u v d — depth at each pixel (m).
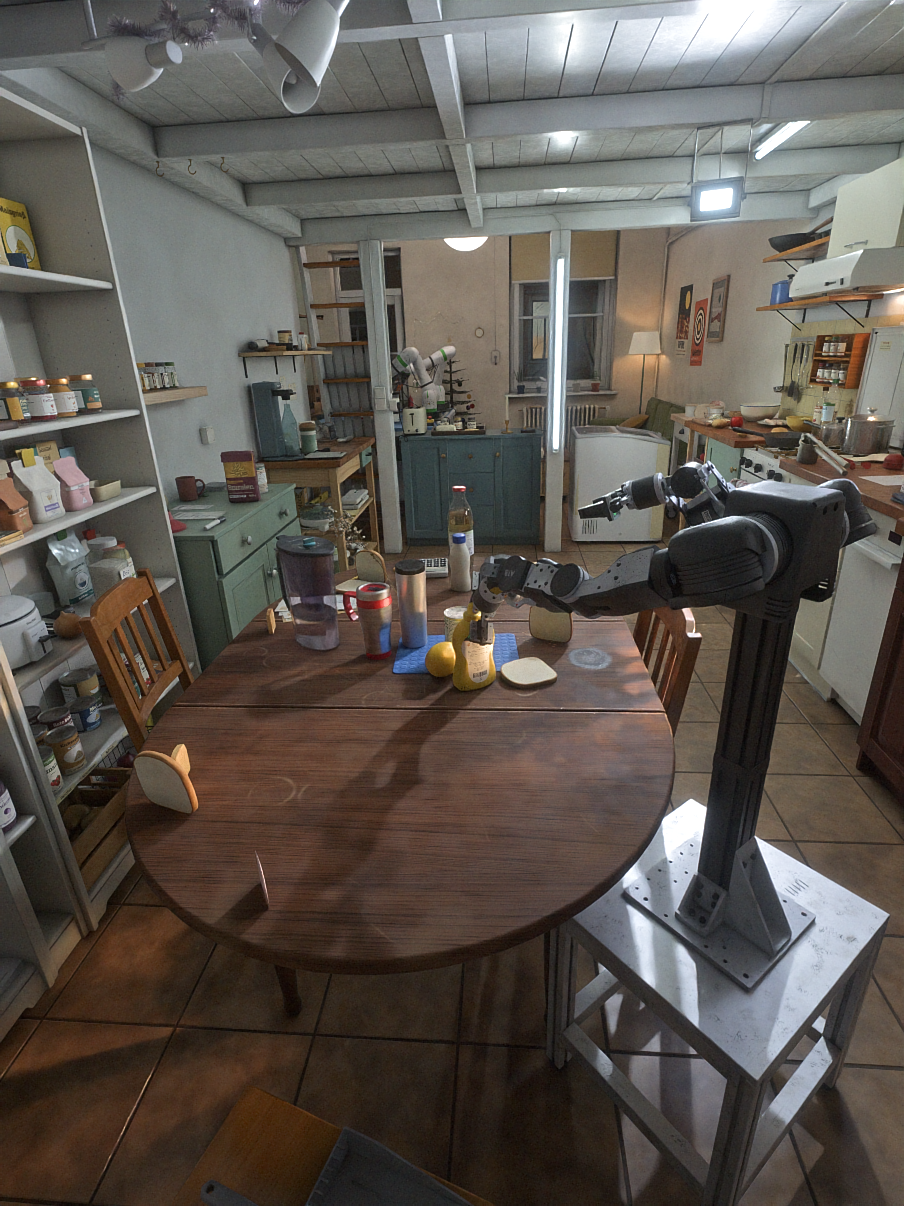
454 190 3.079
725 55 1.928
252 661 1.519
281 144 2.318
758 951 1.047
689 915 1.108
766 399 4.531
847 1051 1.256
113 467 2.011
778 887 1.180
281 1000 1.502
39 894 1.633
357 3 1.455
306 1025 1.444
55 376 1.915
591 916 1.134
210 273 3.039
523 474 4.659
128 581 1.747
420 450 4.657
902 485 2.175
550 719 1.236
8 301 1.771
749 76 2.085
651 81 2.095
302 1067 1.359
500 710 1.280
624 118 2.208
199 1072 1.356
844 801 2.074
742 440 3.416
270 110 2.224
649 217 3.848
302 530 3.756
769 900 1.077
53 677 1.943
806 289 2.942
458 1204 0.773
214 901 0.851
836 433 3.137
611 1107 1.266
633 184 3.019
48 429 1.550
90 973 1.586
